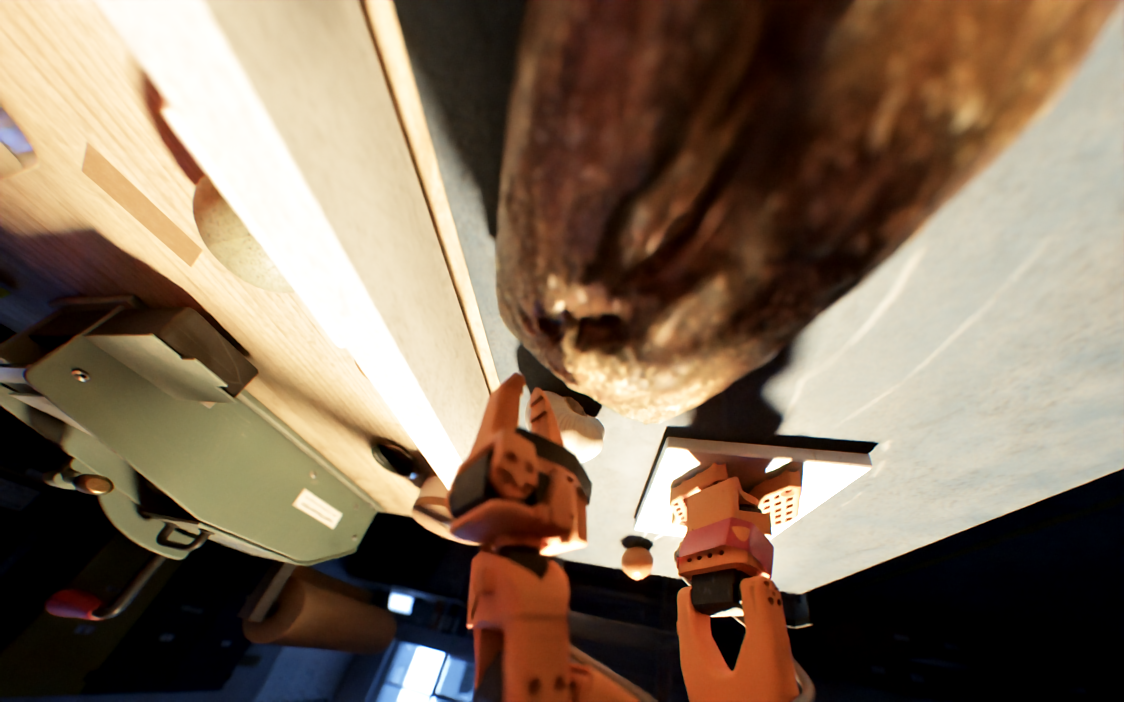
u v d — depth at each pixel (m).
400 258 0.160
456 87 0.118
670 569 0.502
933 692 2.395
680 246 0.087
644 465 0.288
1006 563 1.637
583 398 0.235
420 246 0.173
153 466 0.341
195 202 0.177
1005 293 0.133
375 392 0.351
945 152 0.072
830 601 2.610
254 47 0.093
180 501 0.367
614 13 0.064
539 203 0.094
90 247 0.268
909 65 0.060
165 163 0.200
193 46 0.088
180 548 0.400
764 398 0.202
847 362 0.172
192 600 1.698
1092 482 1.120
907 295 0.141
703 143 0.073
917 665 2.487
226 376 0.316
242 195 0.118
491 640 0.137
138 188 0.217
